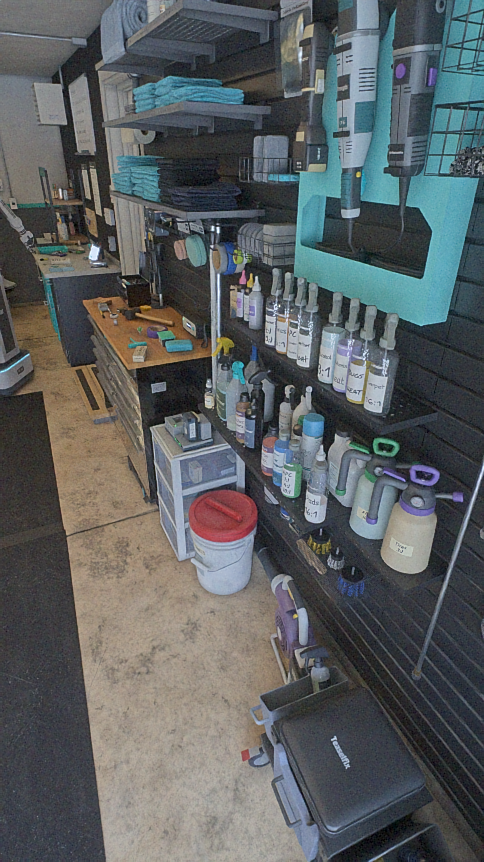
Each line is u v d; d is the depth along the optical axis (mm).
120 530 2538
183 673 1840
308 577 2013
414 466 1111
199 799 1480
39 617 2050
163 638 1972
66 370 4416
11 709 1709
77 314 4159
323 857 1139
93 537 2489
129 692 1772
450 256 992
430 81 850
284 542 2163
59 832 1400
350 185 1087
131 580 2240
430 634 1284
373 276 1156
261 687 1795
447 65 863
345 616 1805
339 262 1263
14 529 2530
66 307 4092
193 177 1716
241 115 1574
